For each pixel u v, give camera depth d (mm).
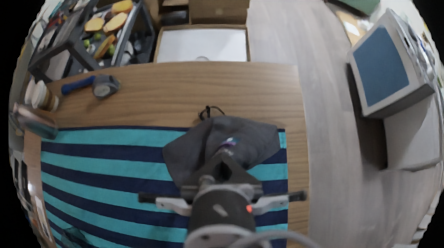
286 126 434
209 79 446
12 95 489
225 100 437
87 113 401
